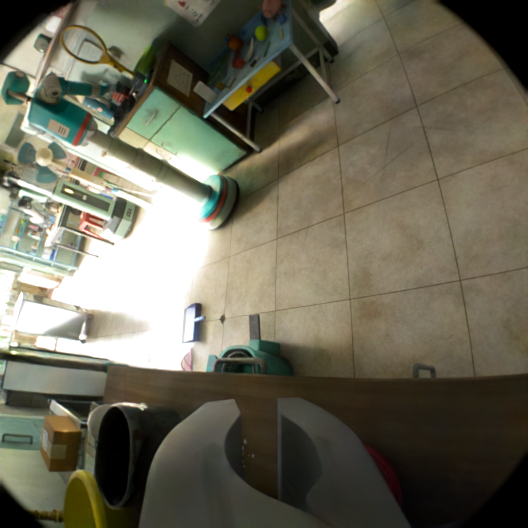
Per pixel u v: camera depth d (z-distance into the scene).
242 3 1.371
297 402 0.136
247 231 1.756
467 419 0.156
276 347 1.305
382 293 1.057
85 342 3.577
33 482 0.912
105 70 1.753
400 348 0.956
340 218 1.288
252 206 1.791
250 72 1.340
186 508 0.067
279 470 0.135
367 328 1.061
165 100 1.521
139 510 0.366
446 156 1.007
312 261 1.334
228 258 1.820
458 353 0.824
